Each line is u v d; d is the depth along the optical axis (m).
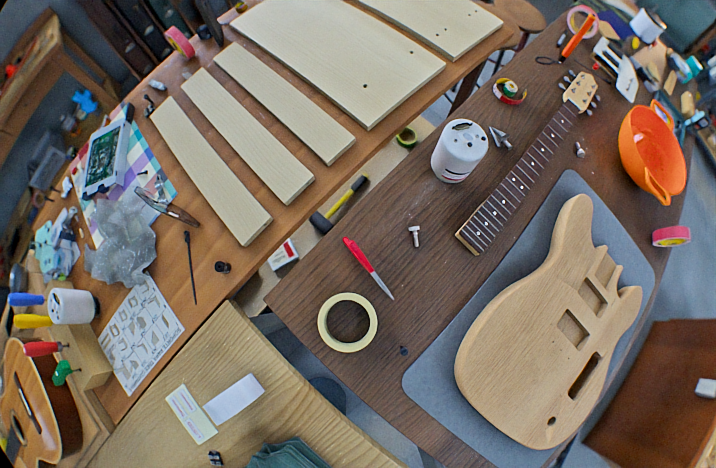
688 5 1.414
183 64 0.613
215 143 0.555
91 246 0.501
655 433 0.732
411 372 0.460
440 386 0.454
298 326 0.479
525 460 0.413
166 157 0.549
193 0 1.504
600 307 0.456
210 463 0.408
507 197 0.493
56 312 0.341
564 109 0.545
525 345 0.426
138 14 1.102
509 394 0.408
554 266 0.456
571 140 0.568
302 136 0.537
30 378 0.318
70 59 0.820
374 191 0.532
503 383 0.413
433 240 0.513
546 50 0.634
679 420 0.653
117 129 0.538
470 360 0.422
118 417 0.414
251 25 0.616
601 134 0.576
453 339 0.473
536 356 0.421
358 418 1.189
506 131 0.566
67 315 0.358
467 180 0.539
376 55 0.585
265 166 0.523
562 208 0.516
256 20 0.621
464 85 0.900
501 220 0.483
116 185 0.534
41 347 0.298
